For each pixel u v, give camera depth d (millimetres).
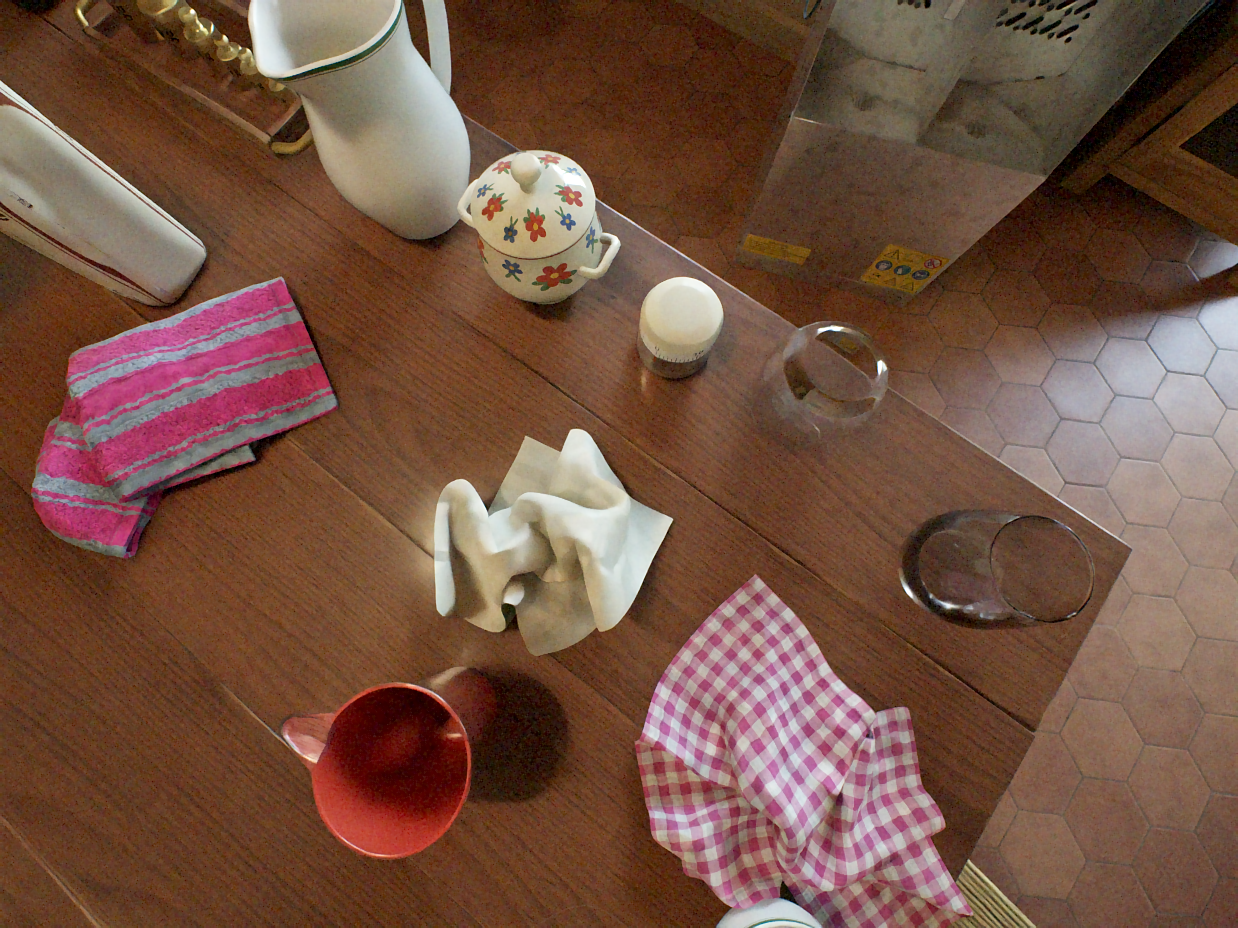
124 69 490
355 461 401
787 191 1013
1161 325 1221
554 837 342
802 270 1224
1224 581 1091
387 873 339
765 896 304
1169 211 1288
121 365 379
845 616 369
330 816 244
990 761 346
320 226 447
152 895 338
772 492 389
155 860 343
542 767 351
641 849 339
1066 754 1025
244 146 467
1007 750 347
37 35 503
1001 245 1275
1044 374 1200
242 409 389
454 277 433
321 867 340
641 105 1386
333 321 427
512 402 408
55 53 497
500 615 367
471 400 409
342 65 283
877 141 855
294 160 463
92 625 377
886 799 338
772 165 966
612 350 416
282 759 355
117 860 343
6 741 361
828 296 1253
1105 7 770
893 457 393
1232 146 1132
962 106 884
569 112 1386
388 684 254
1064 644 361
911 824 325
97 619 378
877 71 907
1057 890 974
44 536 392
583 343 418
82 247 351
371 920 333
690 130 1366
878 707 355
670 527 385
